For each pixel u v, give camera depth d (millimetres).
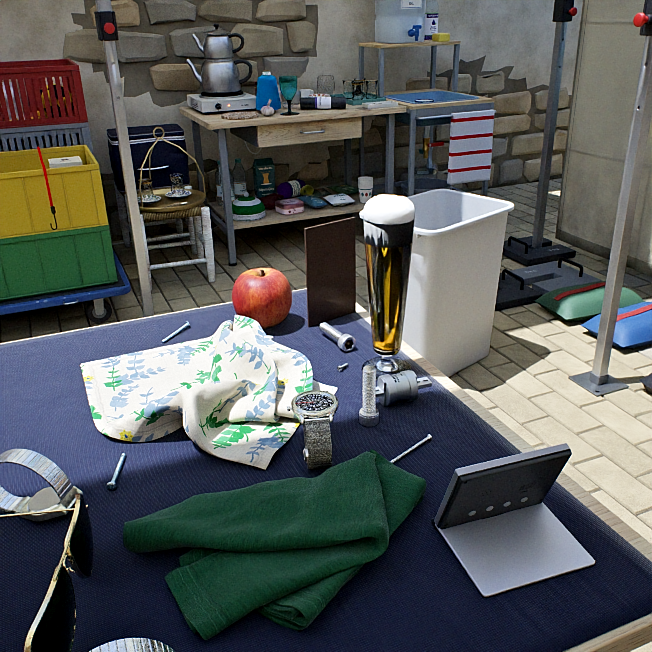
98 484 554
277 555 460
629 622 421
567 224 2901
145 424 596
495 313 2531
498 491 472
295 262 3080
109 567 471
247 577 439
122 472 567
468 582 451
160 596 447
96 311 2501
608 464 1703
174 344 776
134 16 3067
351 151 3744
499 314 2523
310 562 449
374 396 611
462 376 2118
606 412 1915
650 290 2696
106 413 648
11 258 2312
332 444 596
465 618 425
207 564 457
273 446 584
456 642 410
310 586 435
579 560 463
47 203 2292
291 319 833
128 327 822
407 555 475
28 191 2255
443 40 3360
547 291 2635
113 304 2691
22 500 534
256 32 3298
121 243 3375
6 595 451
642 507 1558
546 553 468
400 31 3260
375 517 465
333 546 464
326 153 3672
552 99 2809
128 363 737
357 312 850
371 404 613
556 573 453
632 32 2427
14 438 616
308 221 3660
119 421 603
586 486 1627
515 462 456
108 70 2118
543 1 3846
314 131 2931
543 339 2332
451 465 565
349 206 3250
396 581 454
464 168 3239
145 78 3194
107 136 3067
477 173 3280
